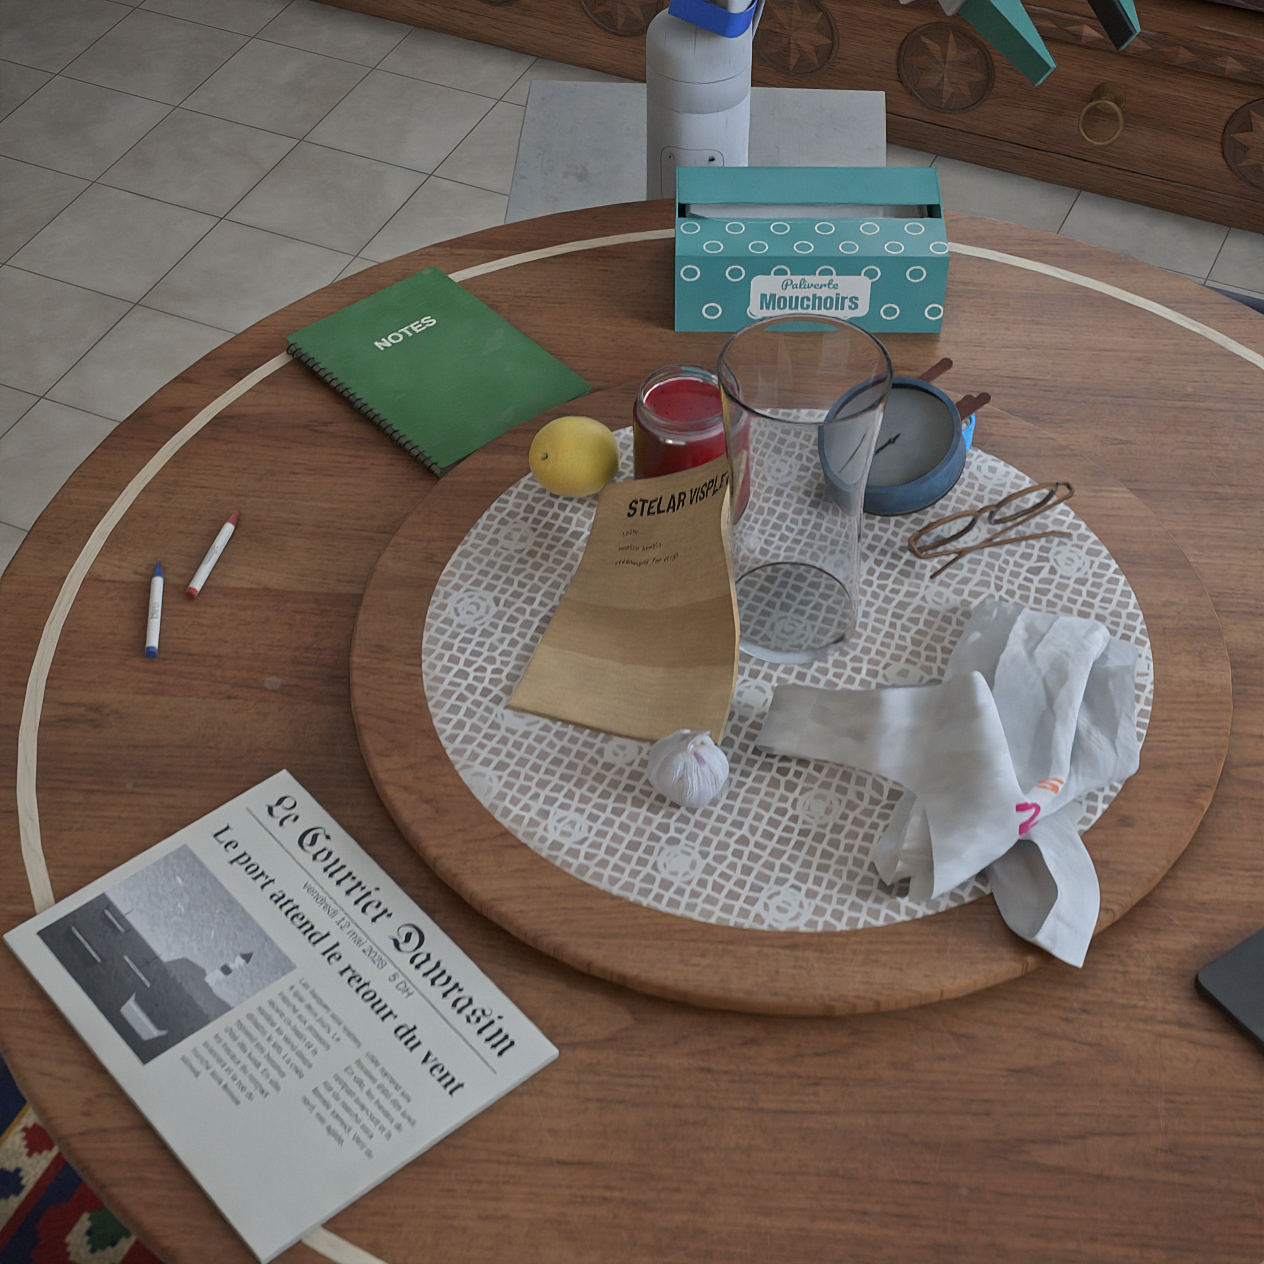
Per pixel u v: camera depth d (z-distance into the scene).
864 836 1.387
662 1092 1.292
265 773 1.465
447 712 1.462
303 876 1.397
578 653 1.492
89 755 1.477
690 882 1.362
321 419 1.717
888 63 2.902
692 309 1.776
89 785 1.458
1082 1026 1.323
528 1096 1.290
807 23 2.910
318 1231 1.230
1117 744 1.417
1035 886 1.357
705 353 1.772
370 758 1.434
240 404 1.730
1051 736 1.399
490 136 3.002
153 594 1.572
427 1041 1.310
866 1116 1.280
